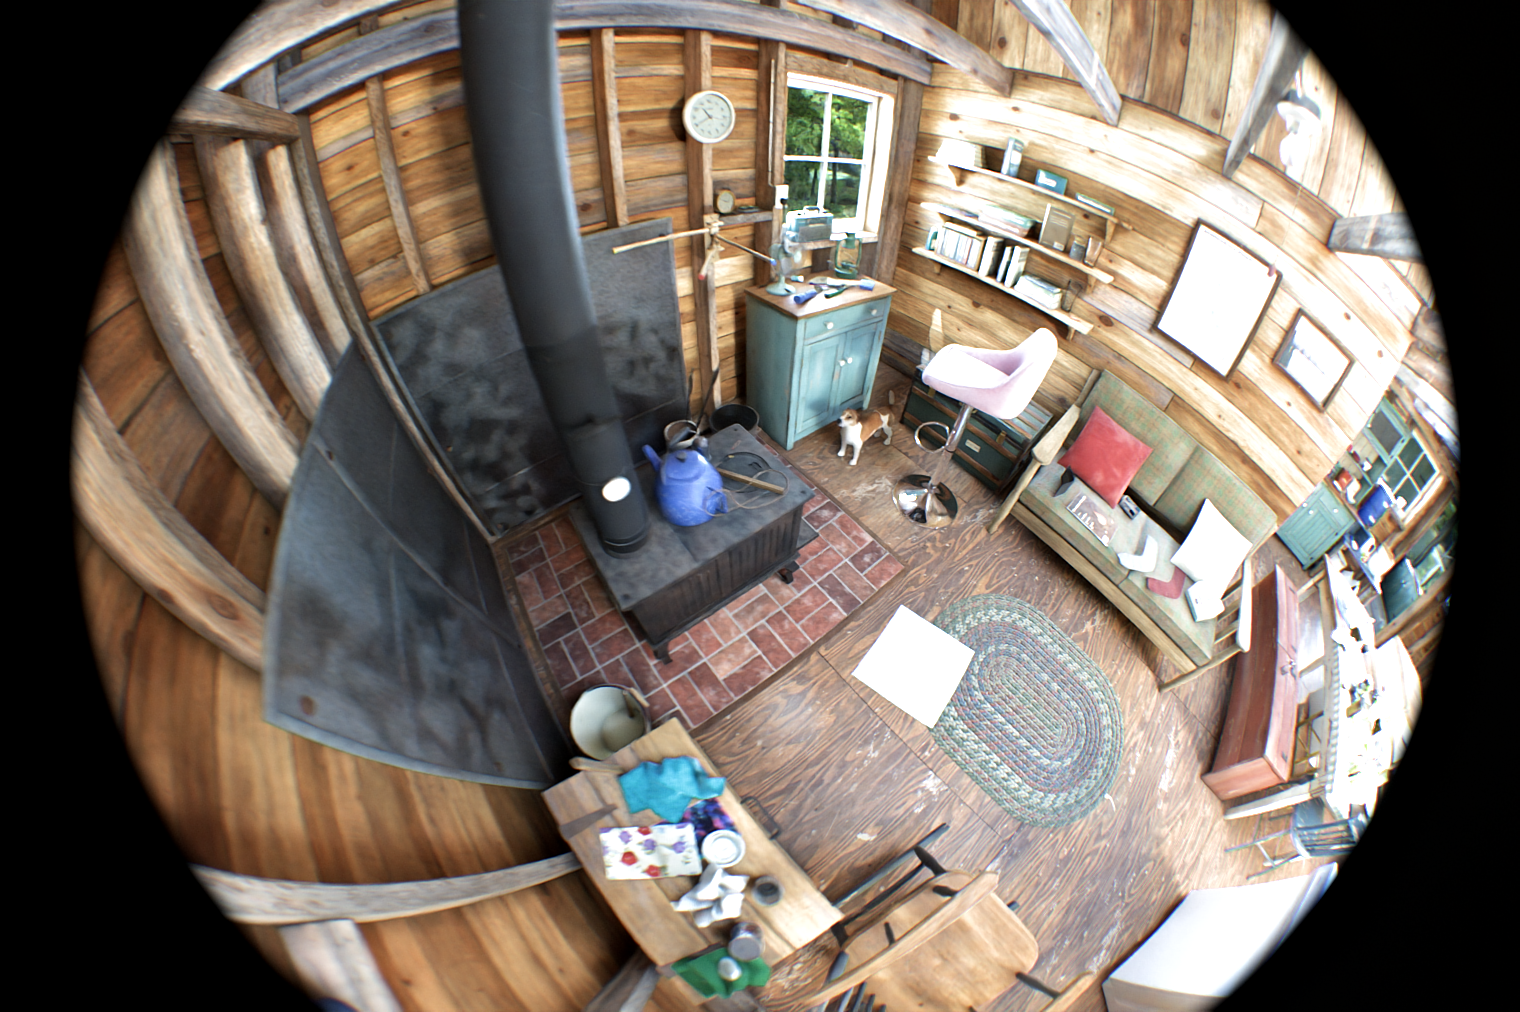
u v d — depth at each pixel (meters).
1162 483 1.456
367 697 0.390
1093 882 0.722
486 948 0.285
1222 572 1.100
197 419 0.230
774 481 1.357
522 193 0.440
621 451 0.916
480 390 1.346
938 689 1.423
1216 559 1.129
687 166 1.435
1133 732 1.147
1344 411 0.500
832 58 1.312
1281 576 1.116
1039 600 1.683
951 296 2.308
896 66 1.359
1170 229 1.026
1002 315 2.084
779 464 1.411
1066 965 0.475
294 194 0.436
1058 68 0.956
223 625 0.192
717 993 0.410
